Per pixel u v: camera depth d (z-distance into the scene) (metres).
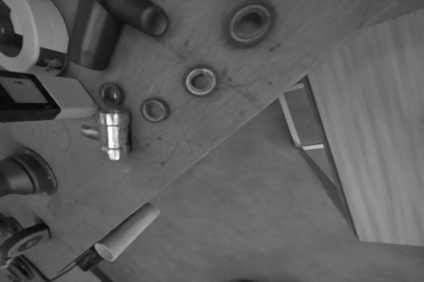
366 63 0.204
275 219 1.154
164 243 1.777
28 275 0.618
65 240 0.366
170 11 0.121
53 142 0.248
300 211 1.064
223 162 1.168
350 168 0.247
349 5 0.085
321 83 0.228
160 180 0.184
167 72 0.138
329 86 0.225
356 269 1.044
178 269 1.836
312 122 0.877
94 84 0.175
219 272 1.577
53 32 0.154
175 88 0.140
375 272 1.004
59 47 0.163
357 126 0.228
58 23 0.156
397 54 0.192
